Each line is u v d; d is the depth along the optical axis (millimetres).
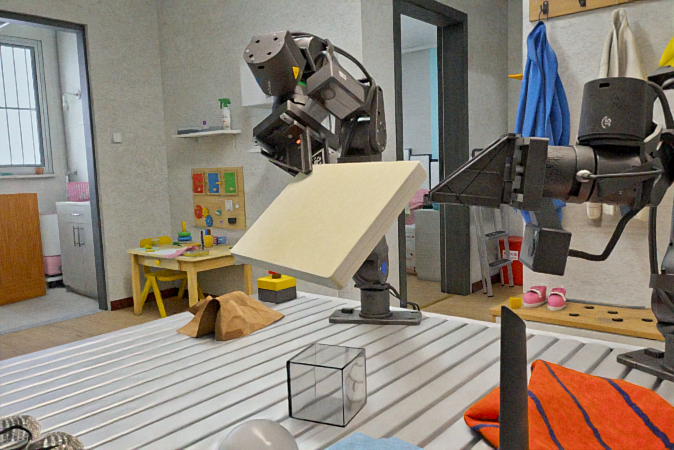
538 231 563
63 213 4746
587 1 2143
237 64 3820
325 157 718
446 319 1136
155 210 4424
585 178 532
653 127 589
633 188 551
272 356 945
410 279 4922
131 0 4196
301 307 1271
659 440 570
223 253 3664
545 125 2170
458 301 4081
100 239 4126
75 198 4788
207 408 747
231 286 4118
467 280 4242
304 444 640
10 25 5170
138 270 3986
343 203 564
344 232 520
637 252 2139
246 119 3820
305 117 726
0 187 5160
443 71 4161
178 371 890
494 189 570
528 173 537
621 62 2009
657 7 2013
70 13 3853
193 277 3529
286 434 523
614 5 2101
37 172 5323
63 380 869
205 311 1051
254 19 3667
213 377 859
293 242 568
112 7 4084
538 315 2072
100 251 4130
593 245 2240
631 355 861
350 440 636
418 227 4843
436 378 841
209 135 3998
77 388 834
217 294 4238
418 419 693
